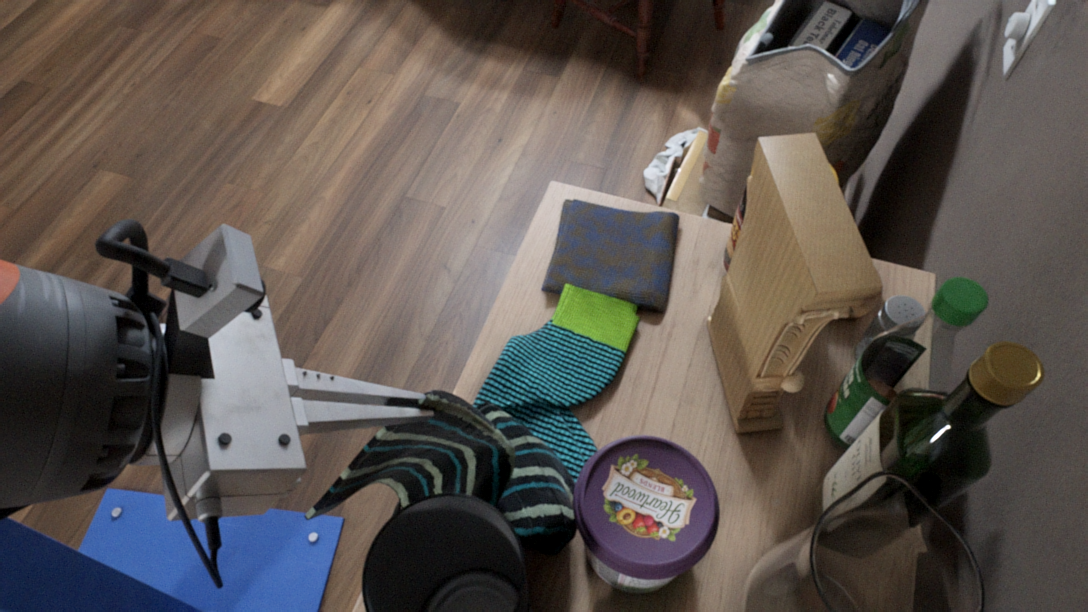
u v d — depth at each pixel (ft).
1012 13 3.314
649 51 7.407
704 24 8.137
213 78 7.764
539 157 7.029
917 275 2.652
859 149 4.252
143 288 1.129
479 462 1.916
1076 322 2.030
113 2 8.558
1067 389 1.981
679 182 5.211
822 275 1.622
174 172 7.001
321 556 4.920
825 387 2.406
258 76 7.770
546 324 2.542
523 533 1.858
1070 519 1.802
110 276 6.318
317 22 8.278
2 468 0.924
